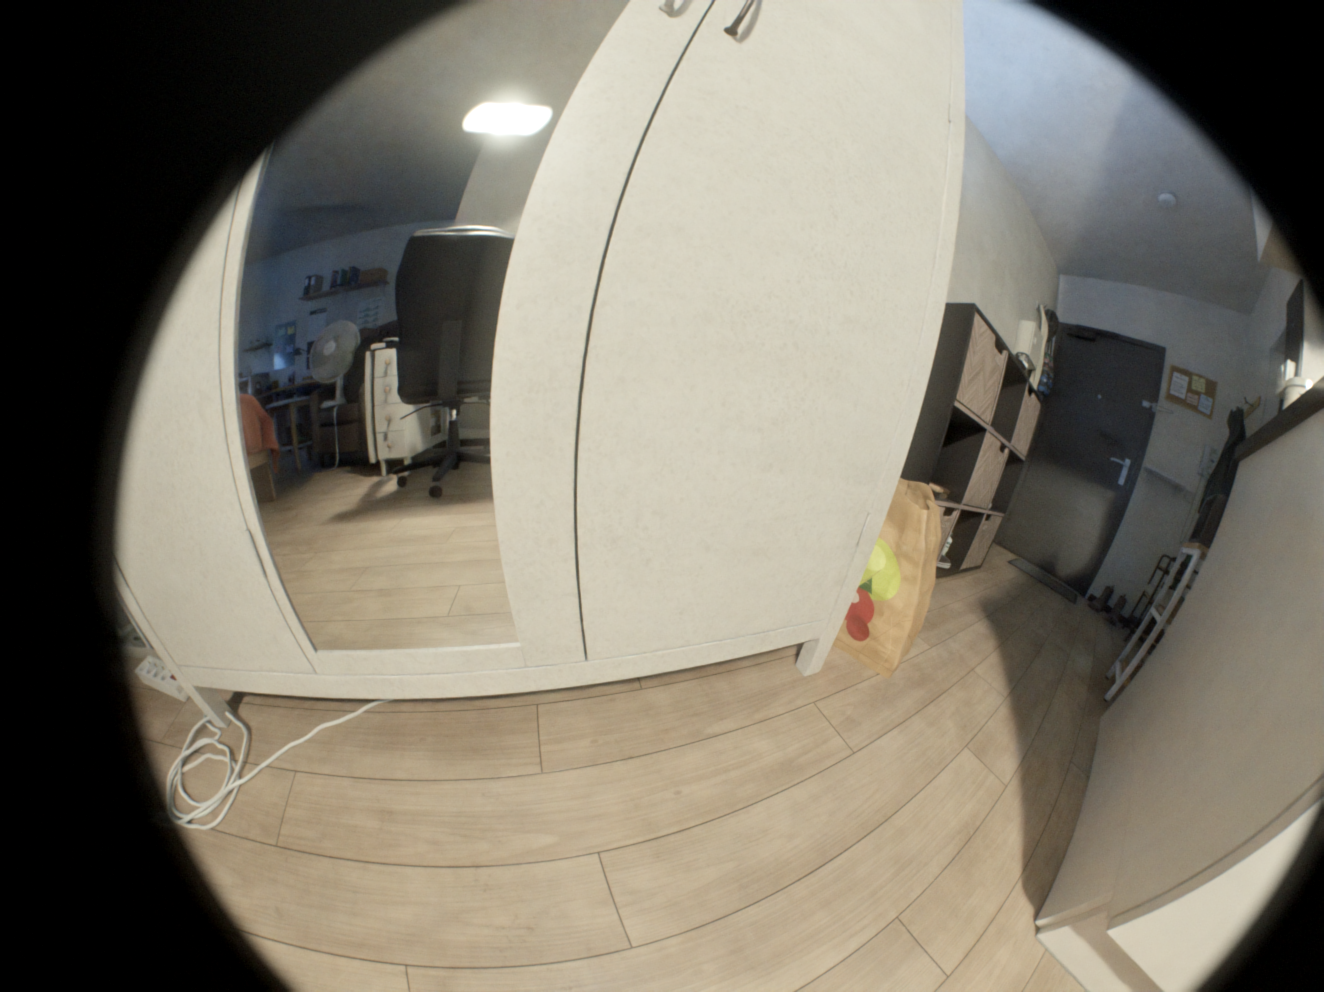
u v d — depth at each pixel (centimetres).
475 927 11.8
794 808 36.6
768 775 41.1
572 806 30.2
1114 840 15.1
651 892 23.2
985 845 29.3
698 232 18.6
